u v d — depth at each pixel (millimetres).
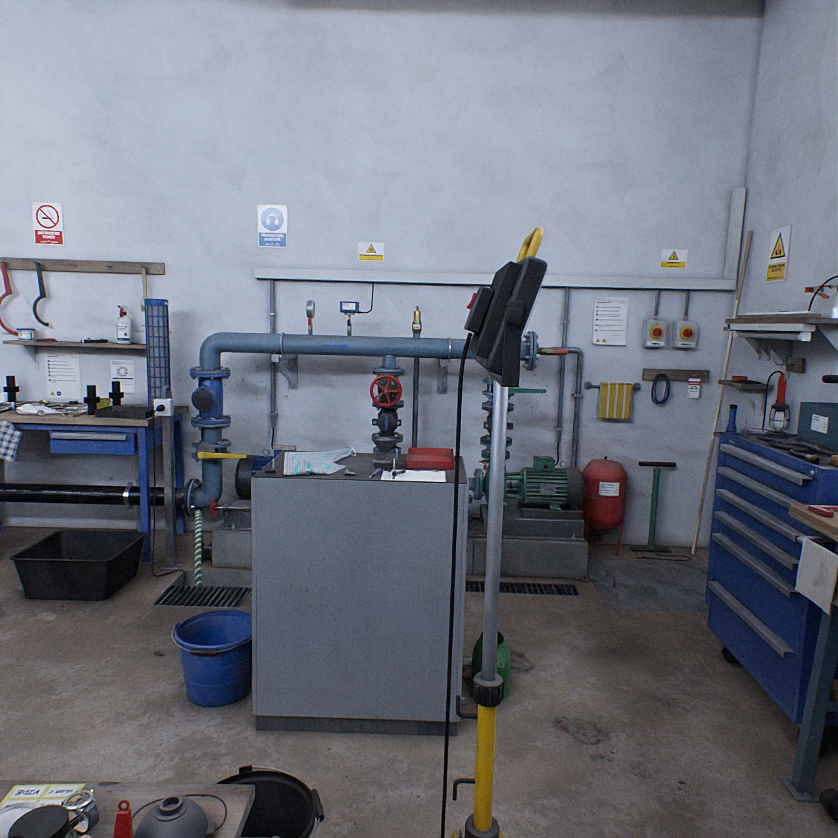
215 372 3657
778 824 1901
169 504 3586
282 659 2195
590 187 3934
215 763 2077
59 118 3929
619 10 3794
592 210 3953
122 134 3936
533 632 2998
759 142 3756
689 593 3496
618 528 4235
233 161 3946
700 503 4024
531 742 2218
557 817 1891
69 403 4062
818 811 1959
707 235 3964
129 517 4278
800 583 1848
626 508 4215
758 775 2101
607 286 3957
